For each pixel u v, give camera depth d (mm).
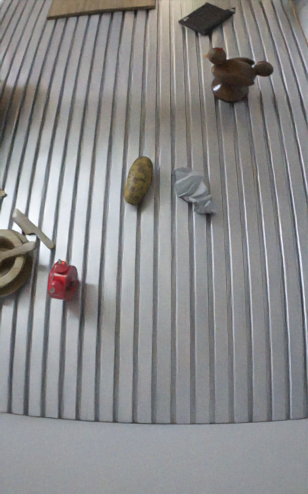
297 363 617
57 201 748
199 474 249
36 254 719
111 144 790
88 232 730
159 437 446
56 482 211
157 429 529
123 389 623
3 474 212
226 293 664
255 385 611
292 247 682
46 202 743
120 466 275
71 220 736
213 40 861
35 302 680
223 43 872
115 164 760
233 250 688
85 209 732
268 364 632
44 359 657
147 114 795
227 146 757
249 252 685
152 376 637
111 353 644
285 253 679
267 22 896
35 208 741
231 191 725
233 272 675
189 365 629
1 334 665
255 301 656
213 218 709
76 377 635
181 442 405
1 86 860
